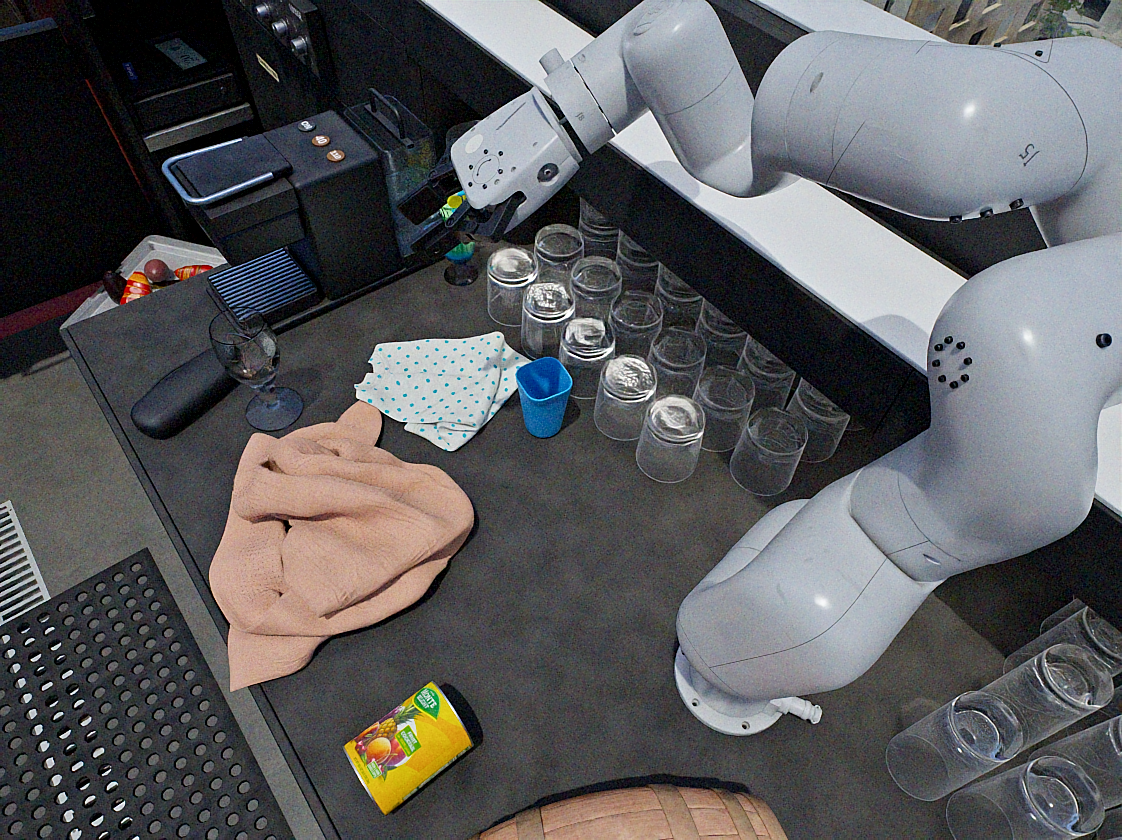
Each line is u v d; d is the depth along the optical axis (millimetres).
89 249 2318
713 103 585
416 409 1041
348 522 884
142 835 1534
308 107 1677
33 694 1691
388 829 743
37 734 1647
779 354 814
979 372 346
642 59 567
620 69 634
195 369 1030
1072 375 329
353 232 1087
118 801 1646
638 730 803
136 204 2316
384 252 1147
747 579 488
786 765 787
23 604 1818
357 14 1249
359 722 801
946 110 369
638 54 568
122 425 1021
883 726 814
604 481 988
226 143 1009
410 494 920
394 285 1197
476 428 1009
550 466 1000
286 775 1607
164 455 994
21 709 1673
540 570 910
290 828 1550
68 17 1723
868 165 411
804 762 790
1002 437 347
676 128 606
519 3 1064
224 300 1139
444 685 826
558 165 664
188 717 1673
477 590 892
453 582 898
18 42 1893
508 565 913
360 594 826
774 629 474
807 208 809
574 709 814
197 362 1037
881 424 744
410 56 1170
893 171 397
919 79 384
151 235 2406
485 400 1031
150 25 2073
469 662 841
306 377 1080
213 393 1031
